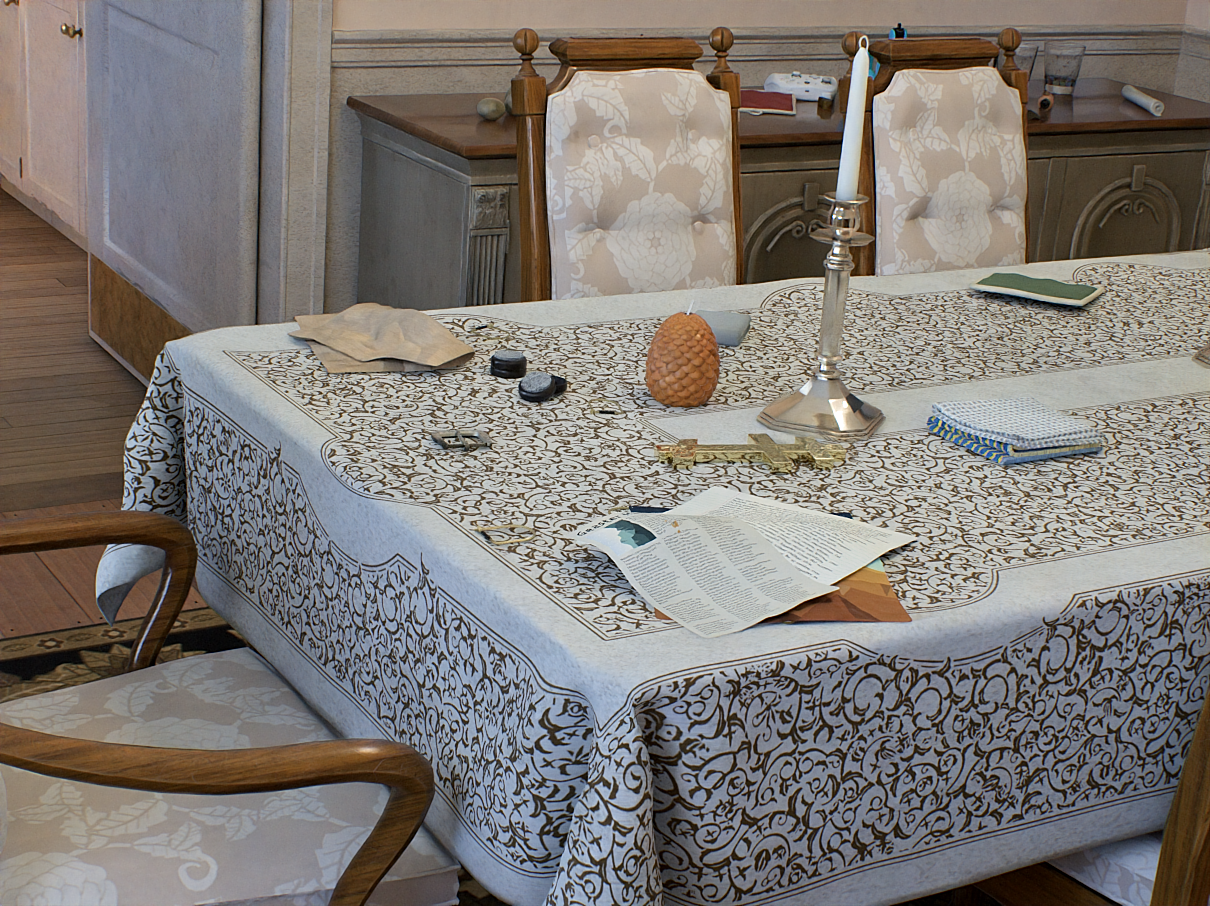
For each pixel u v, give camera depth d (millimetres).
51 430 4387
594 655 1669
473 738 1837
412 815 1803
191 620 3507
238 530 2278
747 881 1727
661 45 3178
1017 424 2252
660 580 1797
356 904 1825
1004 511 2062
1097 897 2025
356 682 2049
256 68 3968
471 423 2204
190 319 4368
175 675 2192
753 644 1699
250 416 2216
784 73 4495
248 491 2244
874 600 1805
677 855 1713
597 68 3136
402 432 2160
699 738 1656
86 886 1803
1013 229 3481
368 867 1819
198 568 2384
